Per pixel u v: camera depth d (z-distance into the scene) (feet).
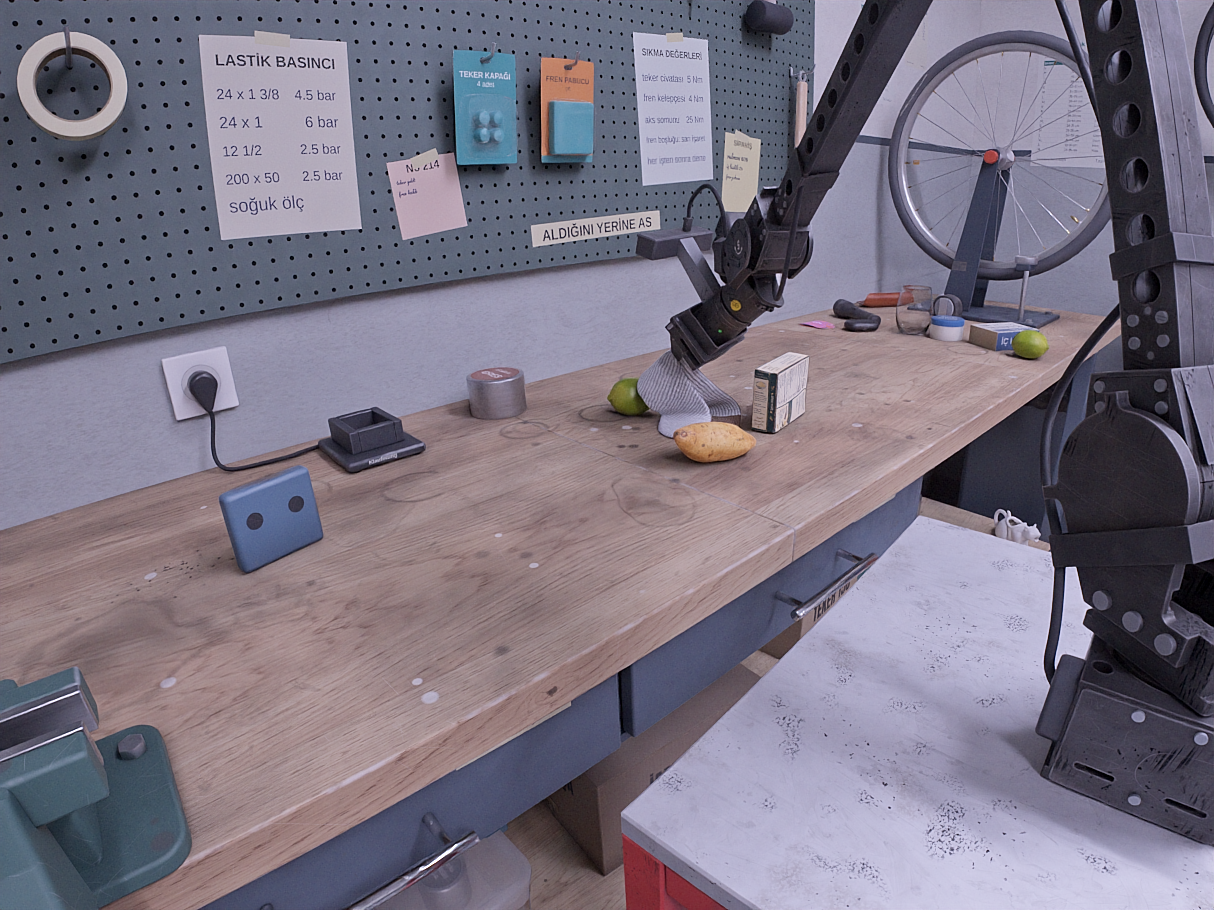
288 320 2.873
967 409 3.129
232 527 1.877
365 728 1.349
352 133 2.755
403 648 1.606
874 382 3.606
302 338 2.938
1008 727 1.113
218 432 2.789
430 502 2.391
